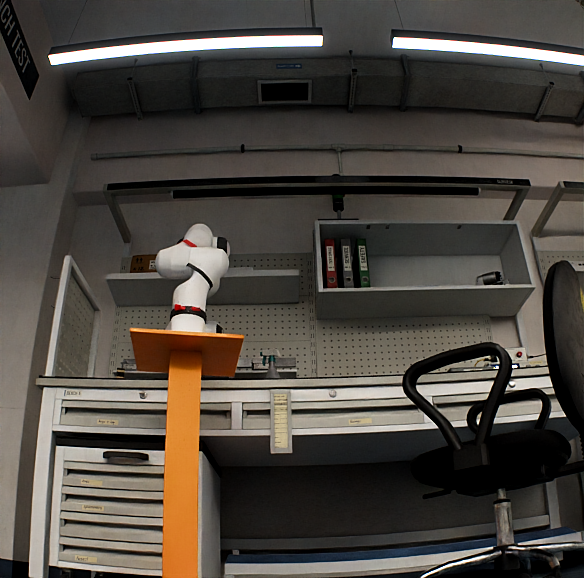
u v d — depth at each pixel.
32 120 3.092
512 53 2.681
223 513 2.633
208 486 2.109
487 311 3.125
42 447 2.015
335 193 3.005
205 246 2.089
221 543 2.531
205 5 3.159
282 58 3.512
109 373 3.011
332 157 3.595
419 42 2.659
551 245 3.461
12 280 3.072
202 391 2.133
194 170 3.553
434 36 2.649
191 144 3.660
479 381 2.139
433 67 3.490
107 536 1.853
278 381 2.135
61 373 2.344
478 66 3.513
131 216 3.574
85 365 2.665
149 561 1.815
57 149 3.526
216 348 1.781
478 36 2.666
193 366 1.772
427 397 2.114
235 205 3.603
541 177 3.539
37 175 3.330
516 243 3.091
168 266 1.947
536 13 3.135
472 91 3.526
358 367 3.027
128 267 3.326
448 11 3.189
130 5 3.112
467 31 3.320
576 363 1.361
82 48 2.638
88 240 3.493
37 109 3.153
